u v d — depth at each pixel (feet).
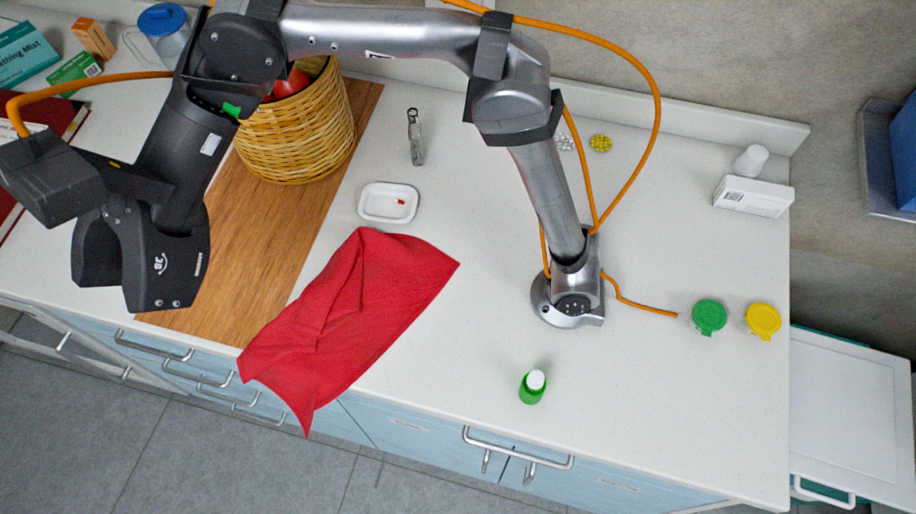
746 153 3.130
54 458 5.366
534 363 2.726
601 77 3.235
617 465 2.549
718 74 3.008
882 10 2.500
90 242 1.762
